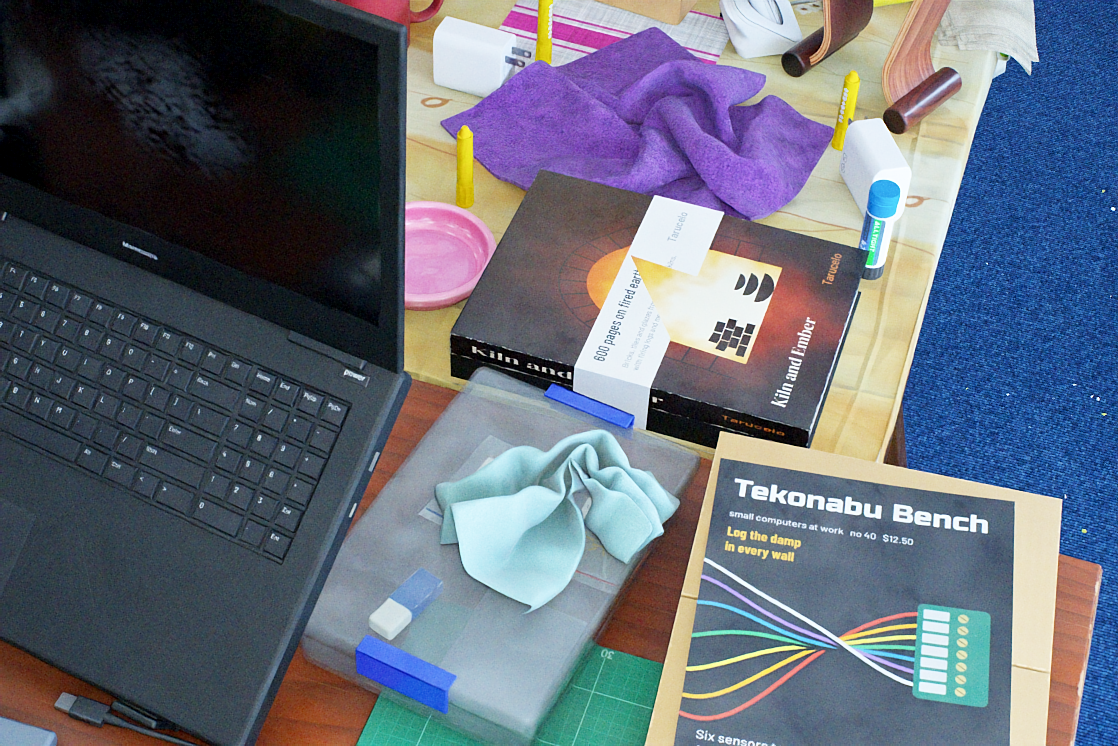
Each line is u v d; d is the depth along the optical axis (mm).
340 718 1287
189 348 1284
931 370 2593
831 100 1795
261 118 1147
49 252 1324
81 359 1305
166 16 1131
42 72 1218
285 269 1223
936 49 1856
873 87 1811
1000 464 2477
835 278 1549
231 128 1165
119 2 1143
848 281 1547
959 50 1855
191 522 1261
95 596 1266
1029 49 1895
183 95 1166
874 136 1656
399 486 1432
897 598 1262
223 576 1246
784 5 1858
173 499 1266
